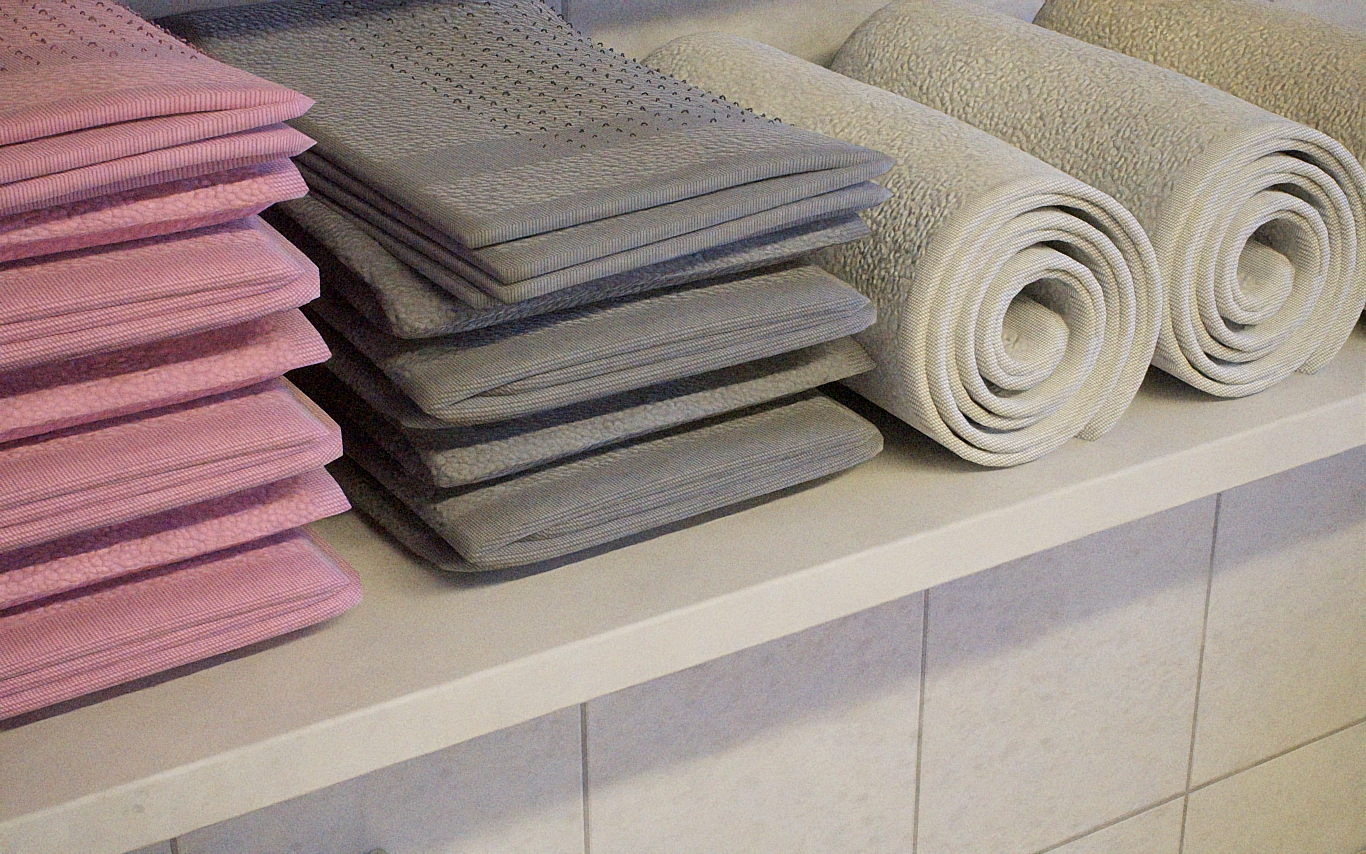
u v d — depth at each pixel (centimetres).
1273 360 83.6
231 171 61.1
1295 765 139.0
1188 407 82.8
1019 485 77.3
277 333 64.3
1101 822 130.9
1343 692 138.9
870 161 70.6
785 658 112.6
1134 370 79.7
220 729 63.9
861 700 116.6
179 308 59.4
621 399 72.2
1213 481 81.0
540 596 70.6
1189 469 80.1
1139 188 80.2
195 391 62.3
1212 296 80.3
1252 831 139.1
